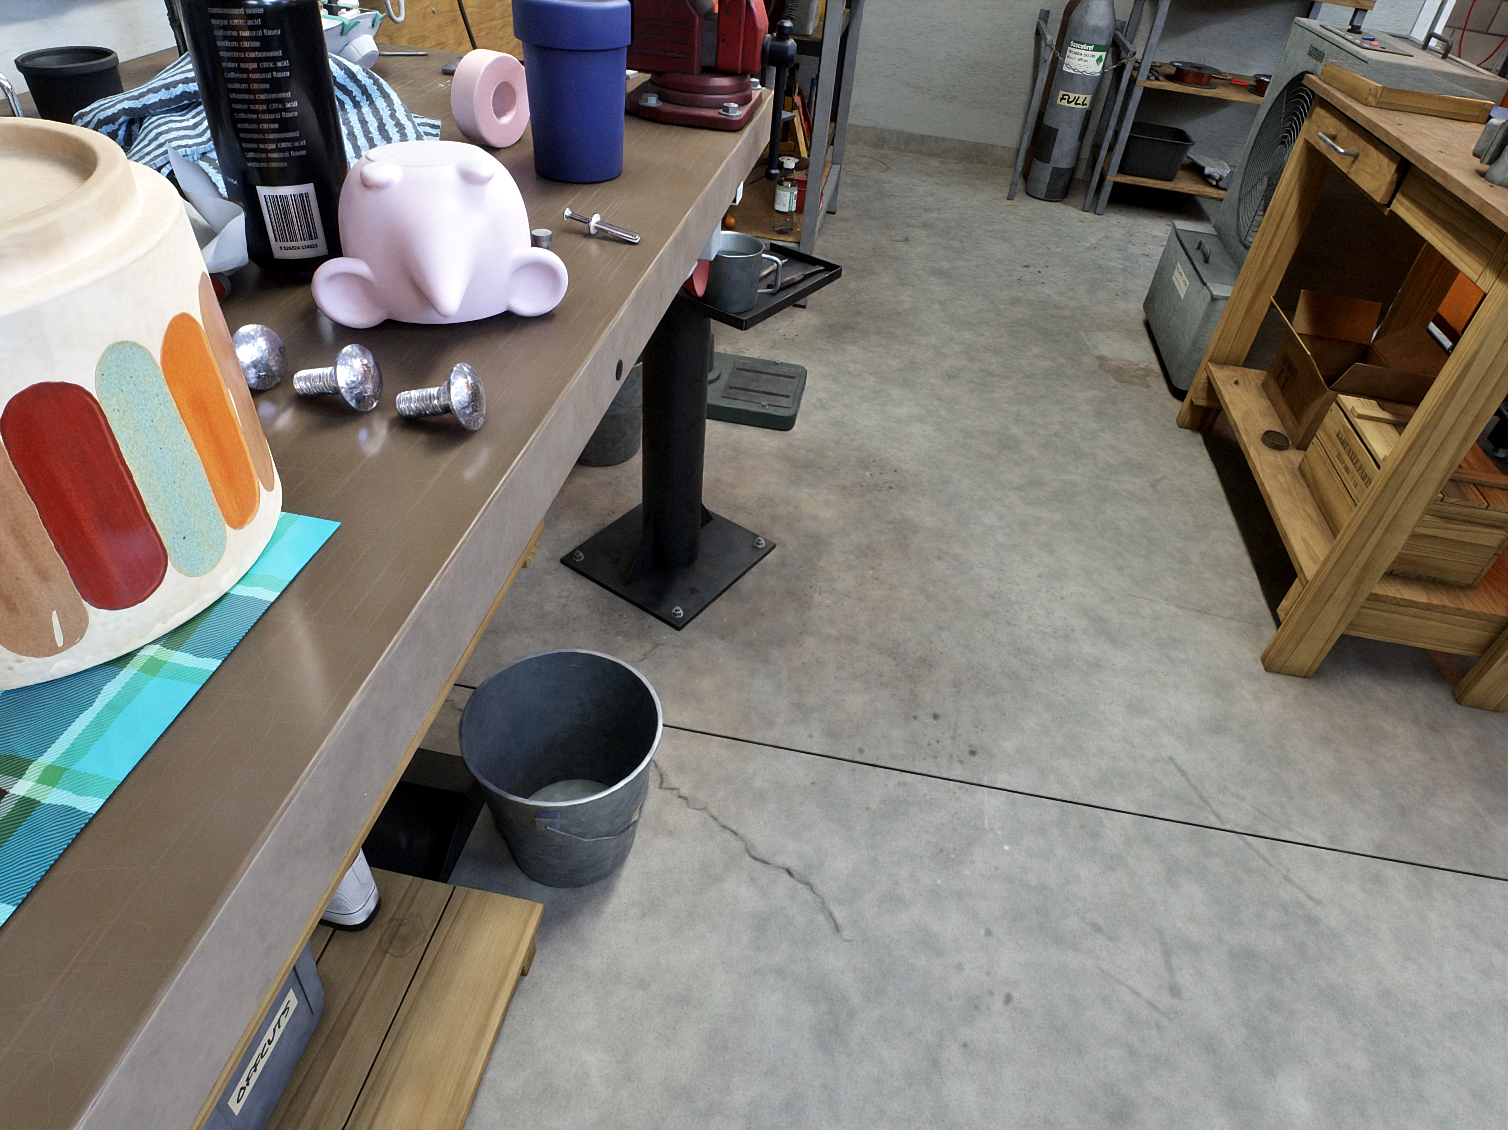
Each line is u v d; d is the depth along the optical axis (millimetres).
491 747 1224
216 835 243
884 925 1247
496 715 1221
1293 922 1297
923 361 2544
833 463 2111
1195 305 2400
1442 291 2042
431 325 476
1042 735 1533
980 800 1421
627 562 1766
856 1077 1091
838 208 3463
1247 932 1280
